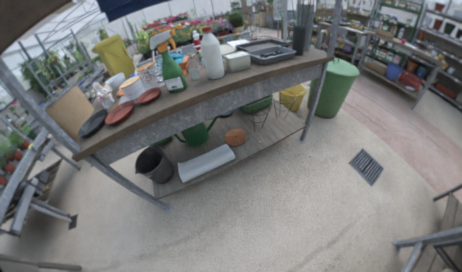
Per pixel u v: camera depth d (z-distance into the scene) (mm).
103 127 440
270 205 913
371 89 1724
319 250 646
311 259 621
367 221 673
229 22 2136
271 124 1137
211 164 897
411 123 1139
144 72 596
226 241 781
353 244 607
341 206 800
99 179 1192
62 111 981
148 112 449
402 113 1282
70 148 333
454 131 843
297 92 1569
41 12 108
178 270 656
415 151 891
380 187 799
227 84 502
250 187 1027
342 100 1195
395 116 1268
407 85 1408
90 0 3140
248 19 4965
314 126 1351
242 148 1011
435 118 1090
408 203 630
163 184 877
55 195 1038
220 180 1096
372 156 998
